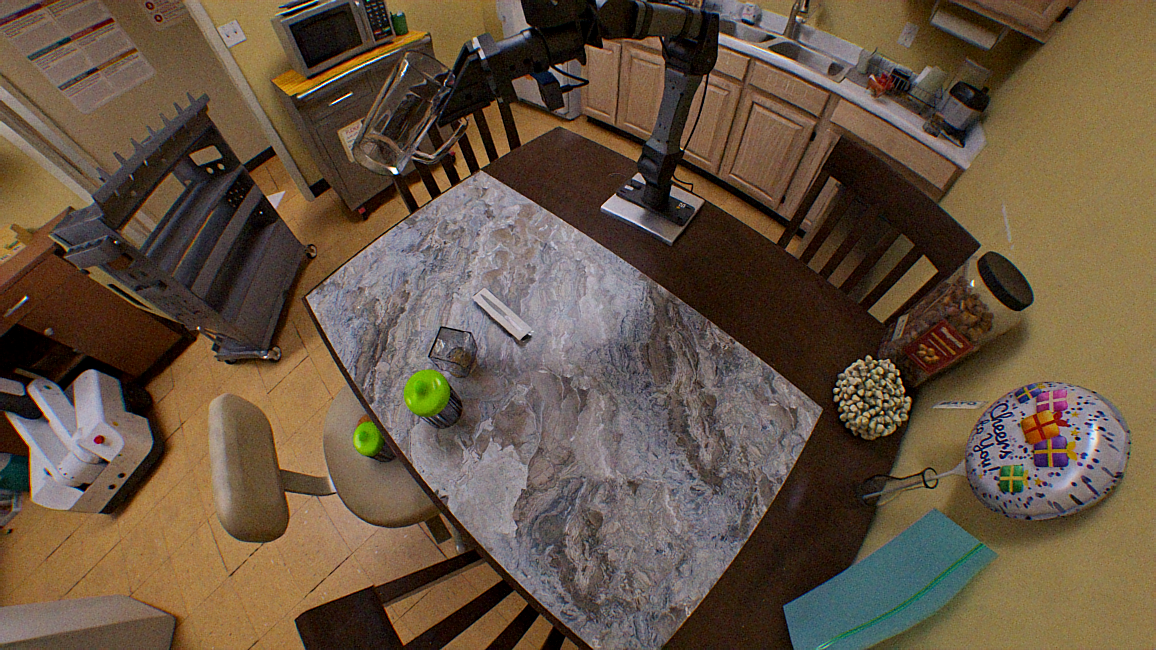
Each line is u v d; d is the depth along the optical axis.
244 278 1.298
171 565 0.920
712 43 0.498
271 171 2.396
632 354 0.663
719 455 0.566
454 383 0.633
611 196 0.888
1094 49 0.400
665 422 0.598
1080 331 0.278
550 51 0.365
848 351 0.665
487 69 0.363
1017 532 0.238
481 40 0.363
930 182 1.055
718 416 0.601
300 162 1.877
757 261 0.785
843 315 0.712
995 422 0.296
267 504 0.501
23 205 0.755
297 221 2.005
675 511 0.521
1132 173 0.260
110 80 1.233
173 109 1.644
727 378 0.637
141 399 1.220
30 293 0.732
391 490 0.700
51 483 0.731
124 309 1.094
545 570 0.476
